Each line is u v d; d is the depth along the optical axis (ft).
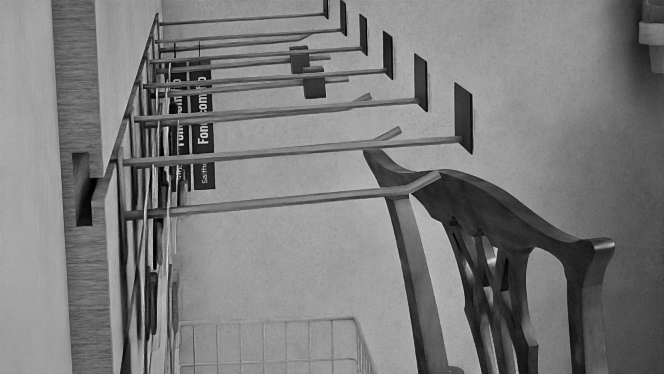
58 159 1.987
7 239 1.449
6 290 1.428
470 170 8.330
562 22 8.210
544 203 8.411
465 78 8.221
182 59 3.760
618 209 8.460
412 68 8.182
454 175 5.373
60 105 1.996
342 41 8.114
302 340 8.438
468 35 8.174
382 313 8.451
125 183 2.559
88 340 2.065
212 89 3.781
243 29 8.049
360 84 8.172
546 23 8.202
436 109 8.241
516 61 8.230
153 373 3.482
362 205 8.312
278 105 8.152
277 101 8.147
